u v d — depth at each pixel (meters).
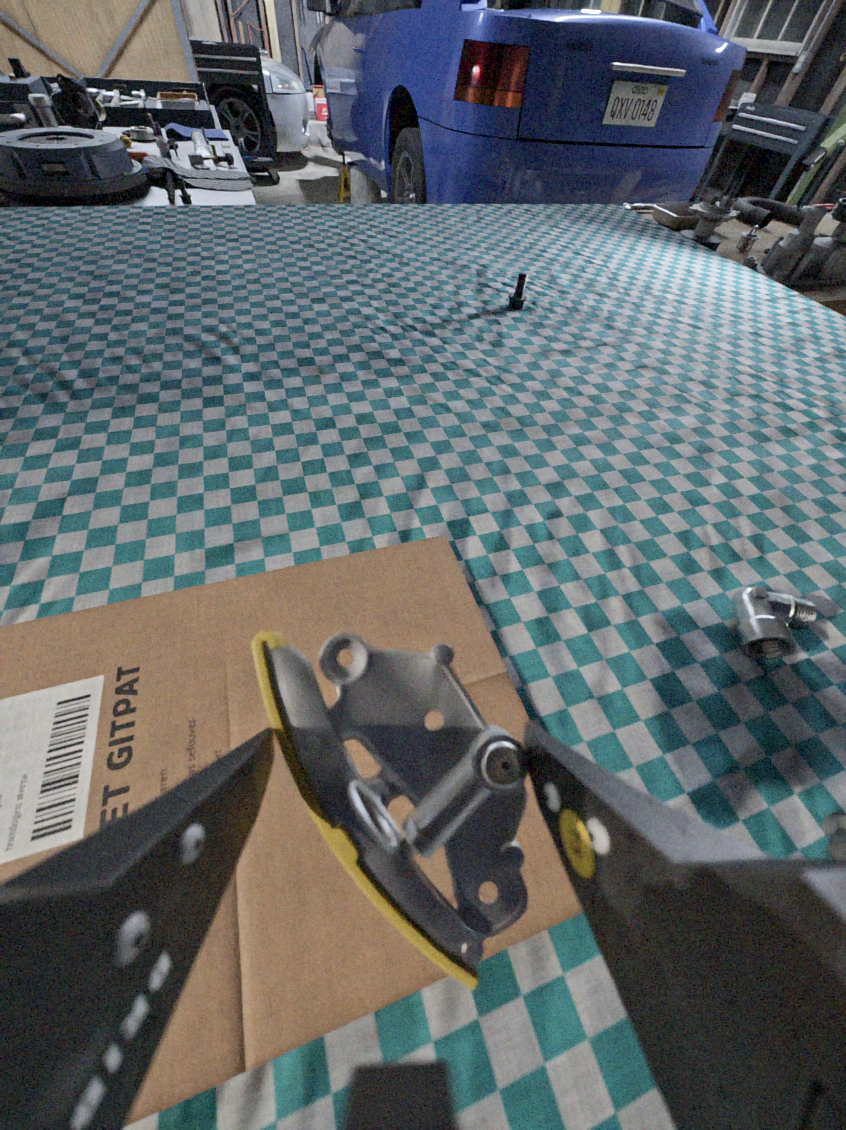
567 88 1.723
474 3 1.705
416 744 0.119
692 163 2.111
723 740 0.214
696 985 0.058
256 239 0.620
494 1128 0.133
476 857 0.115
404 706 0.121
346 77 2.902
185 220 0.652
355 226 0.689
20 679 0.205
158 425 0.339
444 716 0.122
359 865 0.109
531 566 0.276
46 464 0.303
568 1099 0.138
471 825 0.116
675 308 0.567
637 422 0.389
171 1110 0.131
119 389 0.365
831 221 1.379
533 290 0.570
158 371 0.387
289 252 0.596
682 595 0.270
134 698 0.203
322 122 5.582
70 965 0.052
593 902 0.083
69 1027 0.052
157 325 0.440
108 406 0.349
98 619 0.227
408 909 0.108
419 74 1.980
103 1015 0.057
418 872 0.114
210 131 1.240
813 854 0.186
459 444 0.350
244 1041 0.138
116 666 0.212
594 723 0.215
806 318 0.580
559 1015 0.150
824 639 0.256
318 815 0.109
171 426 0.339
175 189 0.868
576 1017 0.150
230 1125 0.130
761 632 0.229
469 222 0.748
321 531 0.282
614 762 0.204
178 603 0.237
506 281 0.584
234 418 0.351
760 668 0.241
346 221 0.703
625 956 0.073
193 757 0.189
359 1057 0.141
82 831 0.170
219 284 0.513
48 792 0.177
